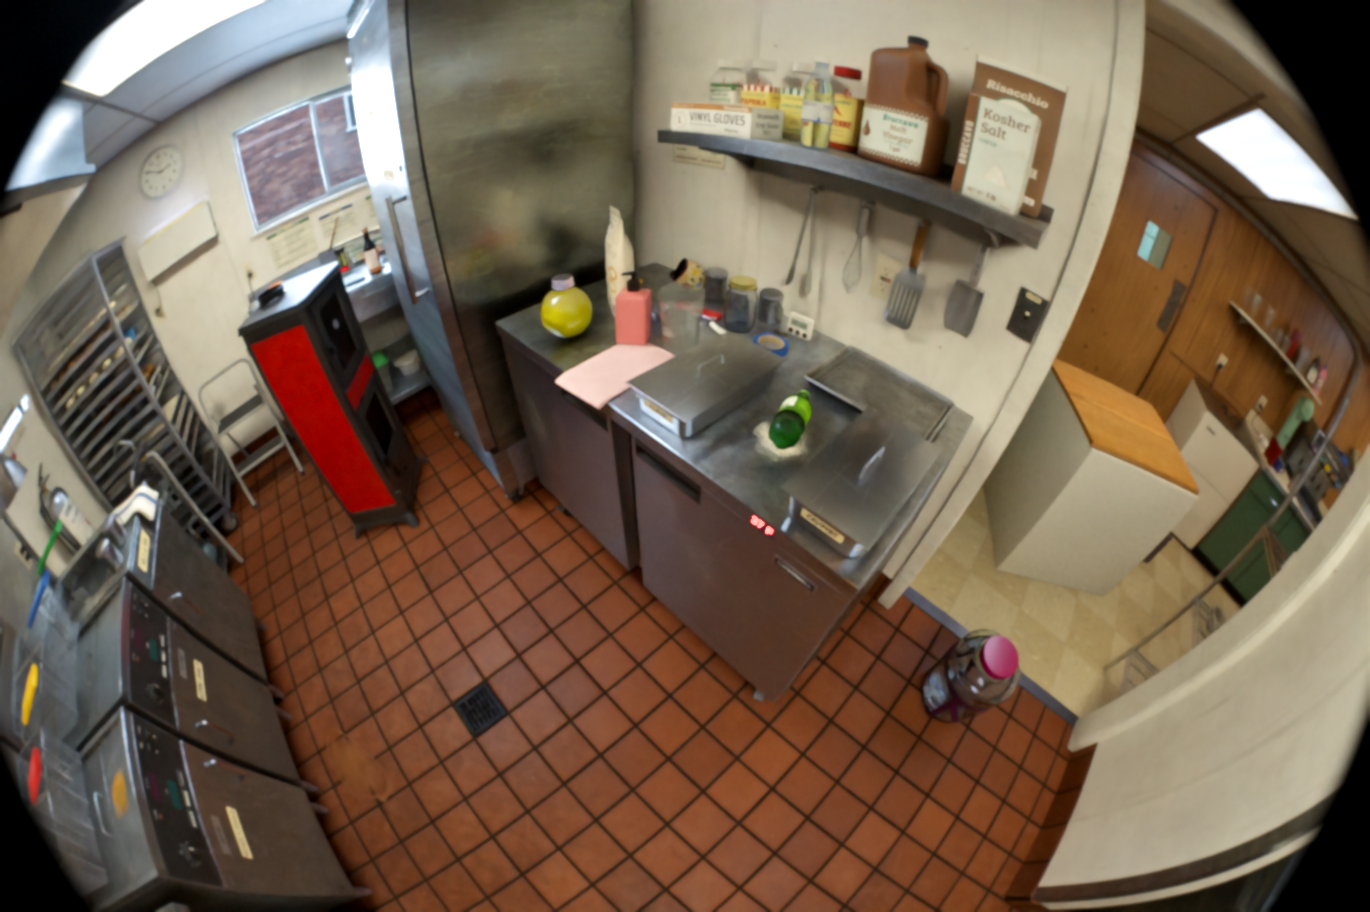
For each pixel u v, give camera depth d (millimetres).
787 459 854
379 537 1761
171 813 278
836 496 704
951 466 1119
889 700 1344
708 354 979
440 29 622
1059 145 492
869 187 878
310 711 1183
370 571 1638
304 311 1042
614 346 1120
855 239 990
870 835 1028
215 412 1701
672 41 937
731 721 1322
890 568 1496
